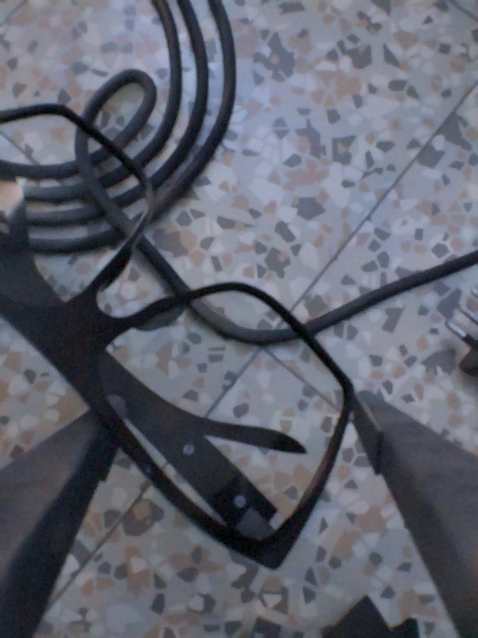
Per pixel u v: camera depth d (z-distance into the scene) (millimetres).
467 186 224
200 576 198
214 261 216
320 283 216
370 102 228
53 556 82
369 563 200
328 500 203
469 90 230
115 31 230
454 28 234
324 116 227
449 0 236
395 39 233
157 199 214
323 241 218
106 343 111
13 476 92
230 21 232
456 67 232
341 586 199
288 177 222
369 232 219
